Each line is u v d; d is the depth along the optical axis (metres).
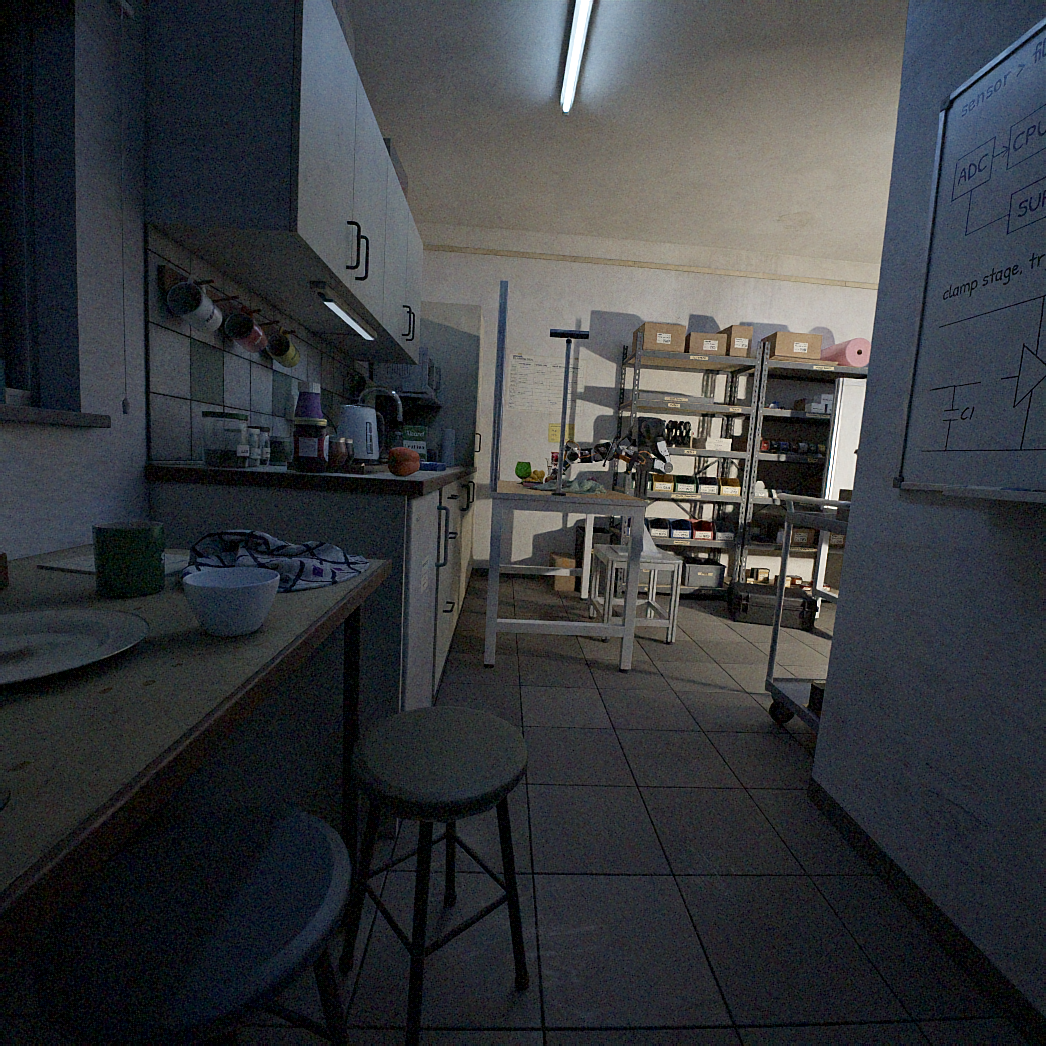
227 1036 0.722
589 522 3.542
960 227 1.088
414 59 2.209
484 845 1.264
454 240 3.839
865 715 1.316
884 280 1.328
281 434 1.793
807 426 4.143
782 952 1.014
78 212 0.901
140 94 1.027
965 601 1.048
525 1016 0.869
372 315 1.728
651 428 2.667
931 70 1.189
